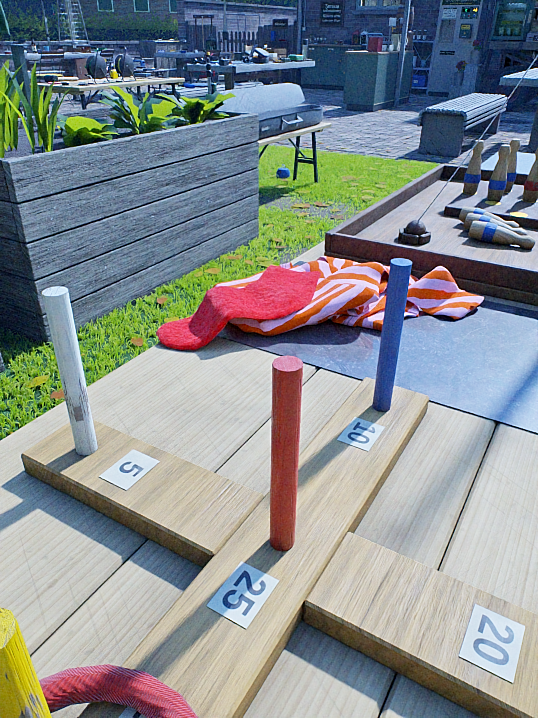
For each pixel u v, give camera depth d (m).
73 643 0.350
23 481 0.476
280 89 4.257
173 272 2.767
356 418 0.520
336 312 0.699
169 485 0.442
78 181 2.121
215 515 0.415
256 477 0.483
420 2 11.477
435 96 11.528
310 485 0.443
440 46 11.059
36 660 0.340
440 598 0.355
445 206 1.122
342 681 0.331
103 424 0.510
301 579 0.367
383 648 0.331
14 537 0.423
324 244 1.020
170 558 0.407
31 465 0.471
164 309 2.536
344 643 0.349
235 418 0.556
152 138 2.394
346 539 0.396
